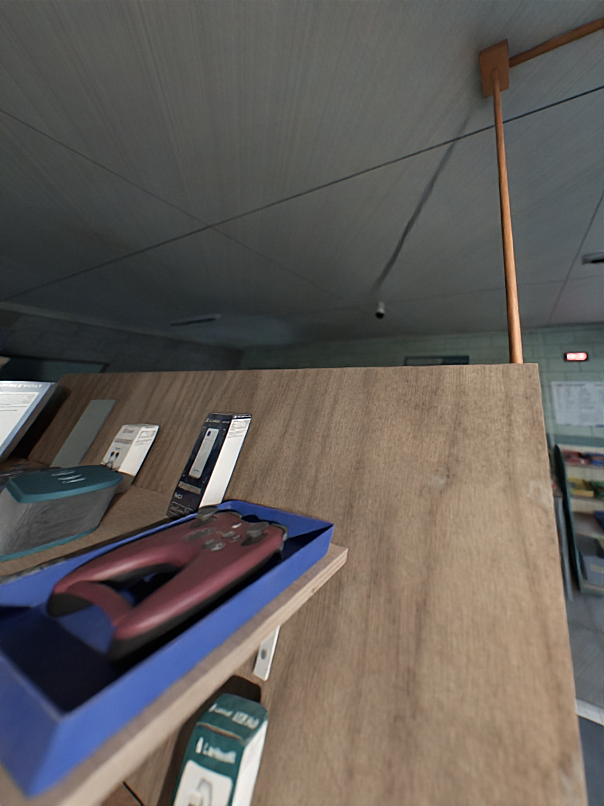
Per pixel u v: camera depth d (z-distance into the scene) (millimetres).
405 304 2262
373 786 183
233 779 176
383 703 199
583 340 2640
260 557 200
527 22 543
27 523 234
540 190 983
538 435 238
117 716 113
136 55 610
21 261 1633
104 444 488
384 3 521
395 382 317
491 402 266
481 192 999
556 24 545
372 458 286
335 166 898
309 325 3047
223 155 865
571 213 1102
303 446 326
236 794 175
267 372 409
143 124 769
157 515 309
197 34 572
